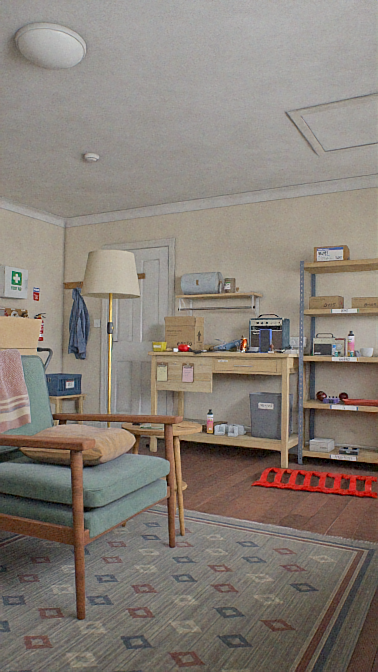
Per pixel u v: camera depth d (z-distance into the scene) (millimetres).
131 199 5075
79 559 1716
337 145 3650
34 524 1799
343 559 2244
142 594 1902
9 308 5191
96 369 5670
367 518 2820
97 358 5667
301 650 1550
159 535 2516
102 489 1814
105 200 5119
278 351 4304
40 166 4172
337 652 1540
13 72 2736
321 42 2433
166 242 5269
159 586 1969
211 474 3797
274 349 4331
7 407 2259
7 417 2250
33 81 2829
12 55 2573
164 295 5279
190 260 5145
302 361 4176
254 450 4734
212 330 5010
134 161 4041
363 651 1554
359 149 3690
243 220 4884
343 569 2140
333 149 3725
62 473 1943
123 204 5254
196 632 1646
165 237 5290
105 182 4562
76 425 2284
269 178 4399
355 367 4362
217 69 2689
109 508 1899
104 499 1812
